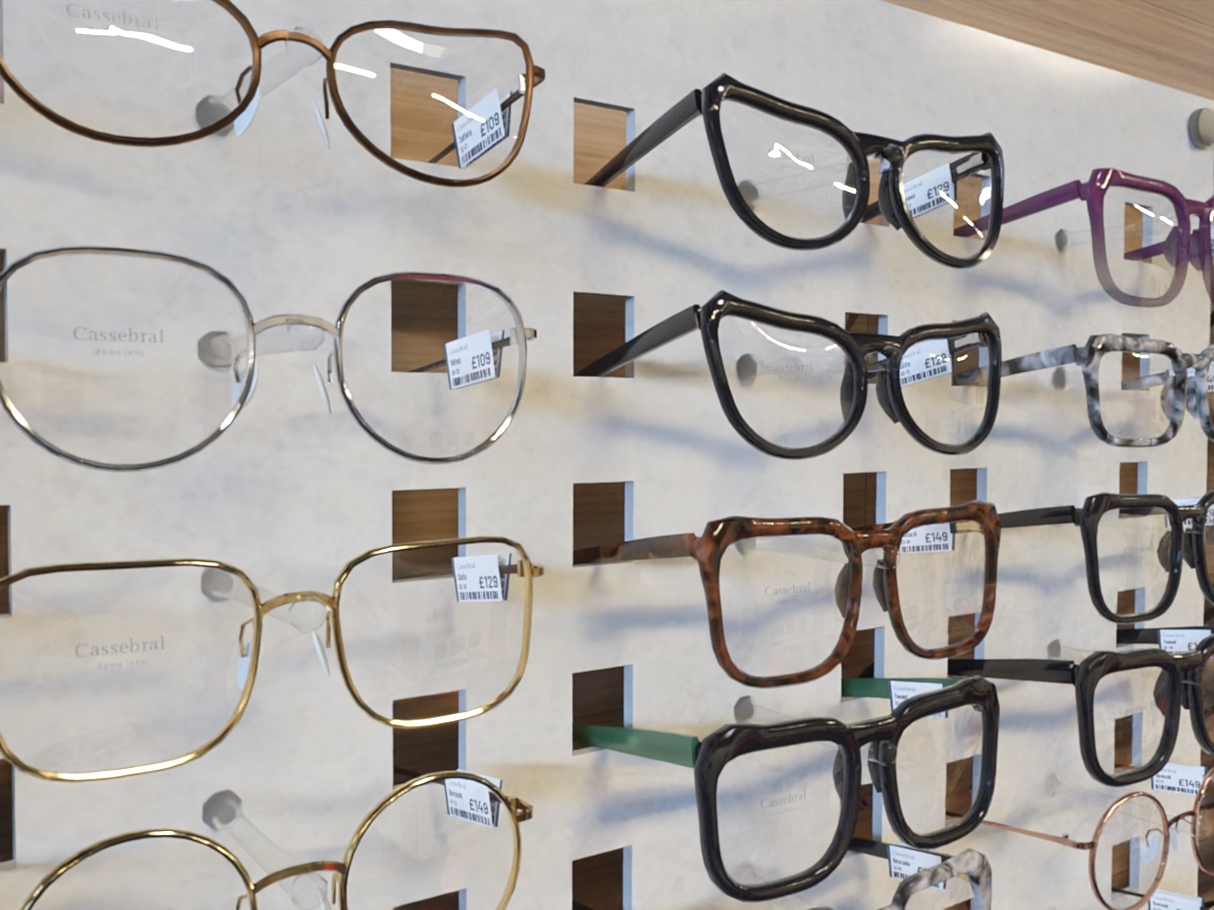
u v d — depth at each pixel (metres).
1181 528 0.458
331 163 0.318
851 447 0.438
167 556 0.296
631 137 0.378
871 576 0.447
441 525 0.473
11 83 0.219
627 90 0.374
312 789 0.321
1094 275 0.525
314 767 0.321
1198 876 0.826
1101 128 0.524
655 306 0.383
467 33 0.276
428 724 0.273
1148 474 0.556
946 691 0.382
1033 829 0.512
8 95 0.272
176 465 0.297
